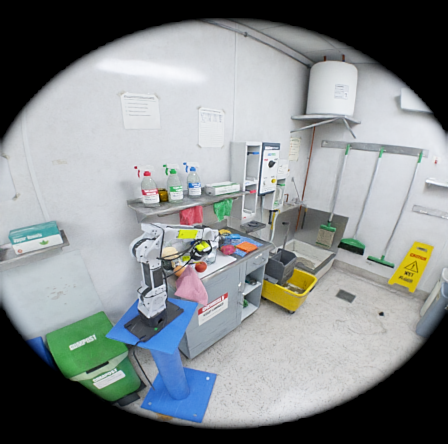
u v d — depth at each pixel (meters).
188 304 0.886
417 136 1.575
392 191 1.887
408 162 1.707
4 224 0.773
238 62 1.275
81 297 1.138
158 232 0.642
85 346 0.910
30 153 0.761
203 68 1.135
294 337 1.630
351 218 2.264
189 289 1.028
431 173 1.596
